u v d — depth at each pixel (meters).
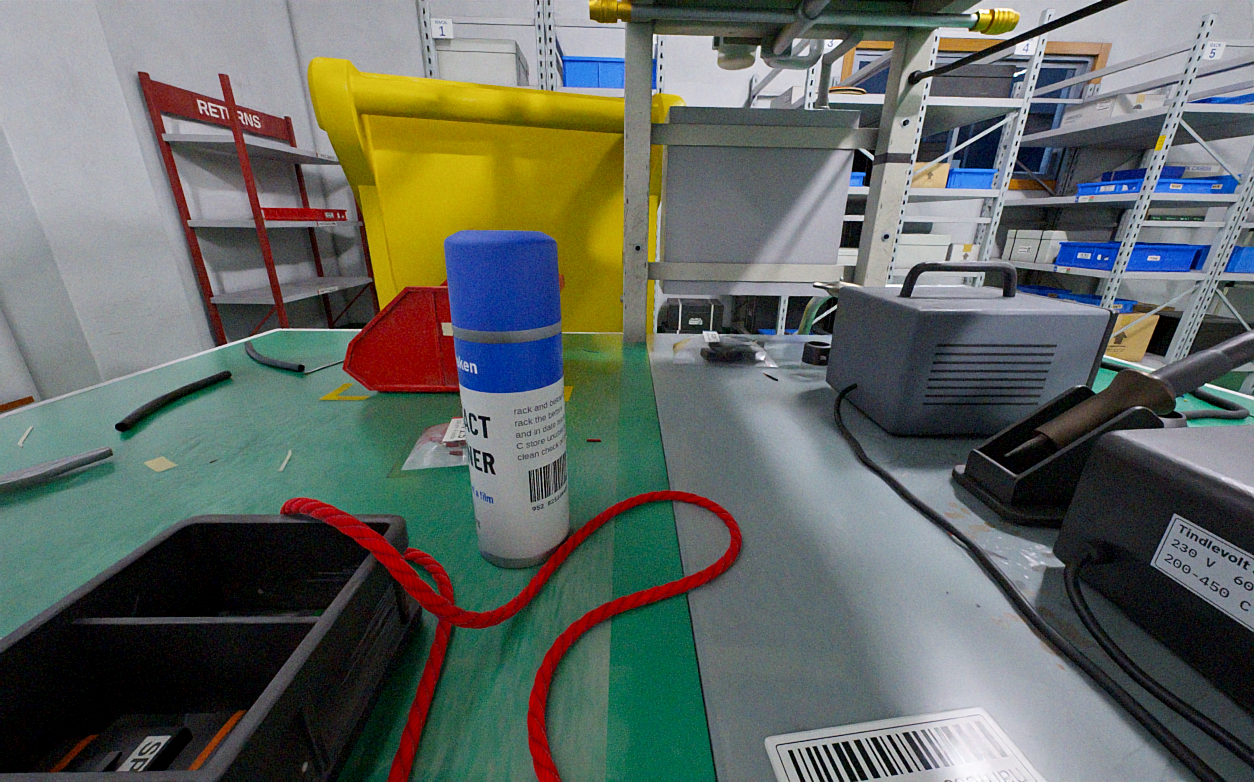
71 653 0.165
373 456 0.393
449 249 0.217
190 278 2.436
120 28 2.090
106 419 0.454
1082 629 0.237
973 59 0.542
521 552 0.266
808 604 0.249
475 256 0.211
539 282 0.224
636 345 0.757
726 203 0.750
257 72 2.866
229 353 0.675
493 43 2.265
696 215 0.756
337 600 0.168
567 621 0.235
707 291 0.798
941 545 0.297
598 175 1.242
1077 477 0.317
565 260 1.291
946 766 0.174
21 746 0.152
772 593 0.256
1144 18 3.258
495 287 0.215
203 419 0.457
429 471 0.371
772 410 0.507
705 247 0.773
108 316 1.813
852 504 0.339
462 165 1.136
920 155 2.909
